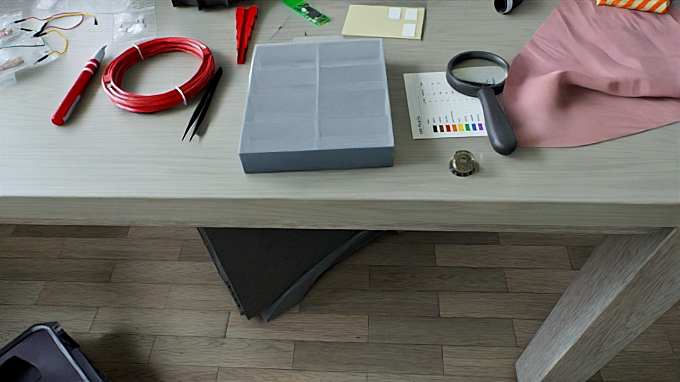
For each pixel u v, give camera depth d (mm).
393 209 449
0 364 1032
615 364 1071
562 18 595
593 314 693
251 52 588
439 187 443
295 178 459
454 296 1192
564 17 596
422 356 1105
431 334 1136
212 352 1138
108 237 1360
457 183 445
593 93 508
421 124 493
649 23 579
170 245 1331
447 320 1155
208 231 862
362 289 1218
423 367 1090
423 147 475
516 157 460
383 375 1084
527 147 468
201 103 526
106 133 513
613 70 522
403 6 632
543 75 506
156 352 1146
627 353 1084
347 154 446
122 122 522
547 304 1166
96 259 1316
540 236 1285
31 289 1270
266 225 566
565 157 457
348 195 443
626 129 474
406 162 464
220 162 477
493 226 542
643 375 1054
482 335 1128
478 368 1082
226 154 484
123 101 521
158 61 587
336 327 1160
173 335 1170
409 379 1075
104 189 464
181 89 526
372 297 1203
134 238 1354
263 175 464
